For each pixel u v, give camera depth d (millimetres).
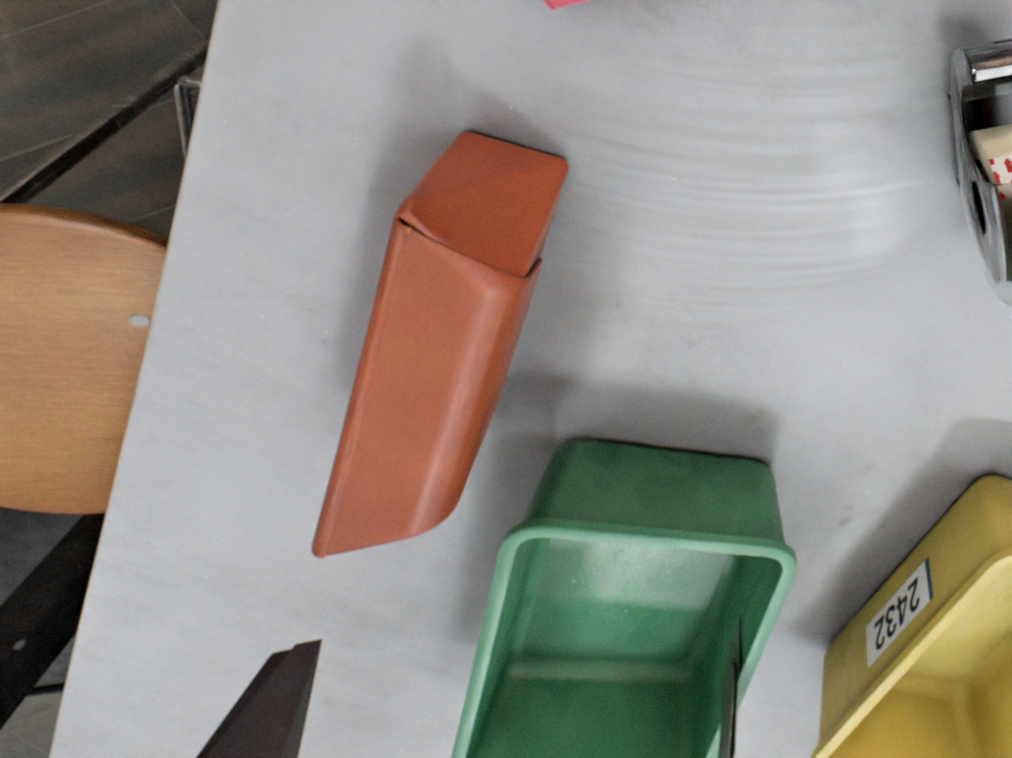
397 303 234
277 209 281
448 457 264
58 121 1058
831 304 331
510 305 246
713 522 321
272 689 70
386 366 243
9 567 1115
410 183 283
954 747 434
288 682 71
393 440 256
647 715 398
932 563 380
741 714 448
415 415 253
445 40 263
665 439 352
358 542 273
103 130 748
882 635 386
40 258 581
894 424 366
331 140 273
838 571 406
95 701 374
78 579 843
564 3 252
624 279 312
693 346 331
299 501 340
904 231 319
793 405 353
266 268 291
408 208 227
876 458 374
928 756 422
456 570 370
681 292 319
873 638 392
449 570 370
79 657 361
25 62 1021
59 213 572
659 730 394
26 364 618
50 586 834
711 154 293
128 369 631
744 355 337
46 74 1031
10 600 821
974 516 369
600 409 340
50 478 664
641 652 407
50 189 1096
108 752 389
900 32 282
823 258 320
